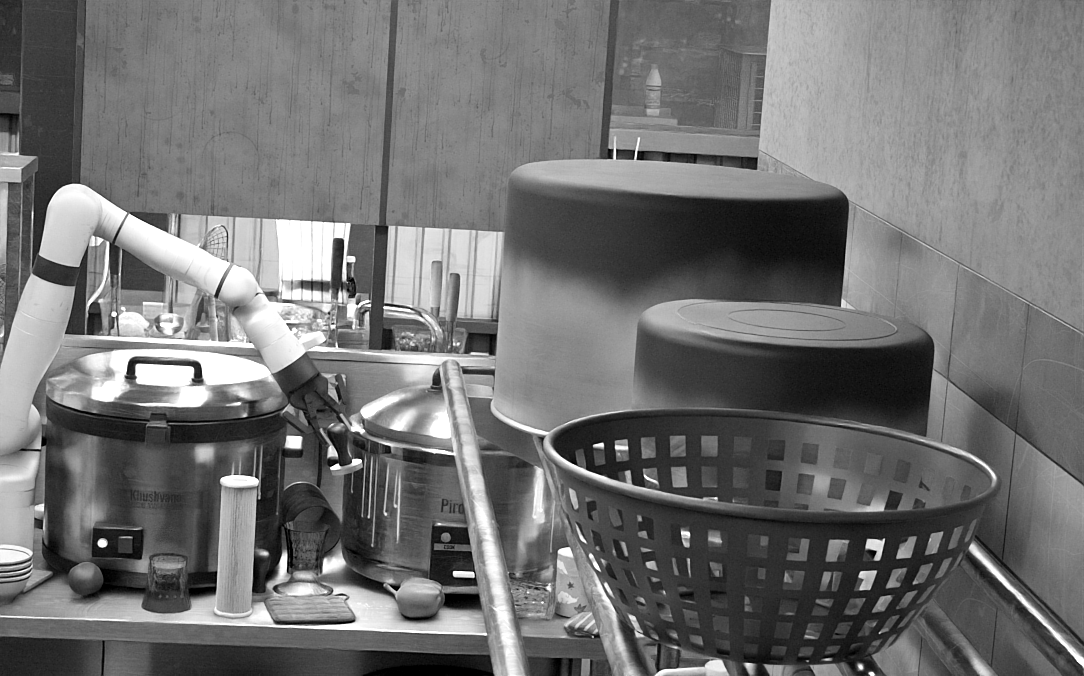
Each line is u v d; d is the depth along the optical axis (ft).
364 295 24.121
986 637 5.713
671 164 6.958
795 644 4.404
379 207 15.416
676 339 5.376
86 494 13.632
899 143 6.885
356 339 17.567
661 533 4.326
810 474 5.296
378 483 13.924
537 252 6.349
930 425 6.355
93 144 15.186
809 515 4.213
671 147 25.026
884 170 7.058
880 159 7.119
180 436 13.488
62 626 13.184
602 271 6.209
